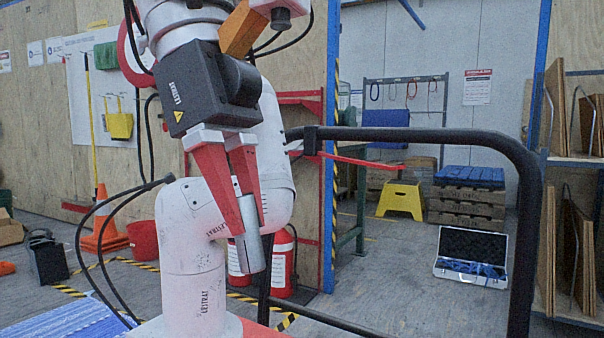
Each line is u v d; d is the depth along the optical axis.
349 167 4.573
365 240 3.017
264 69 2.090
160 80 0.282
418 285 2.178
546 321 1.787
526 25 3.915
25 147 3.728
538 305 1.633
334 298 2.010
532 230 0.488
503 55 4.059
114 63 2.651
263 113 0.503
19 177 3.886
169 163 2.616
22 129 3.712
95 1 2.820
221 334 0.446
